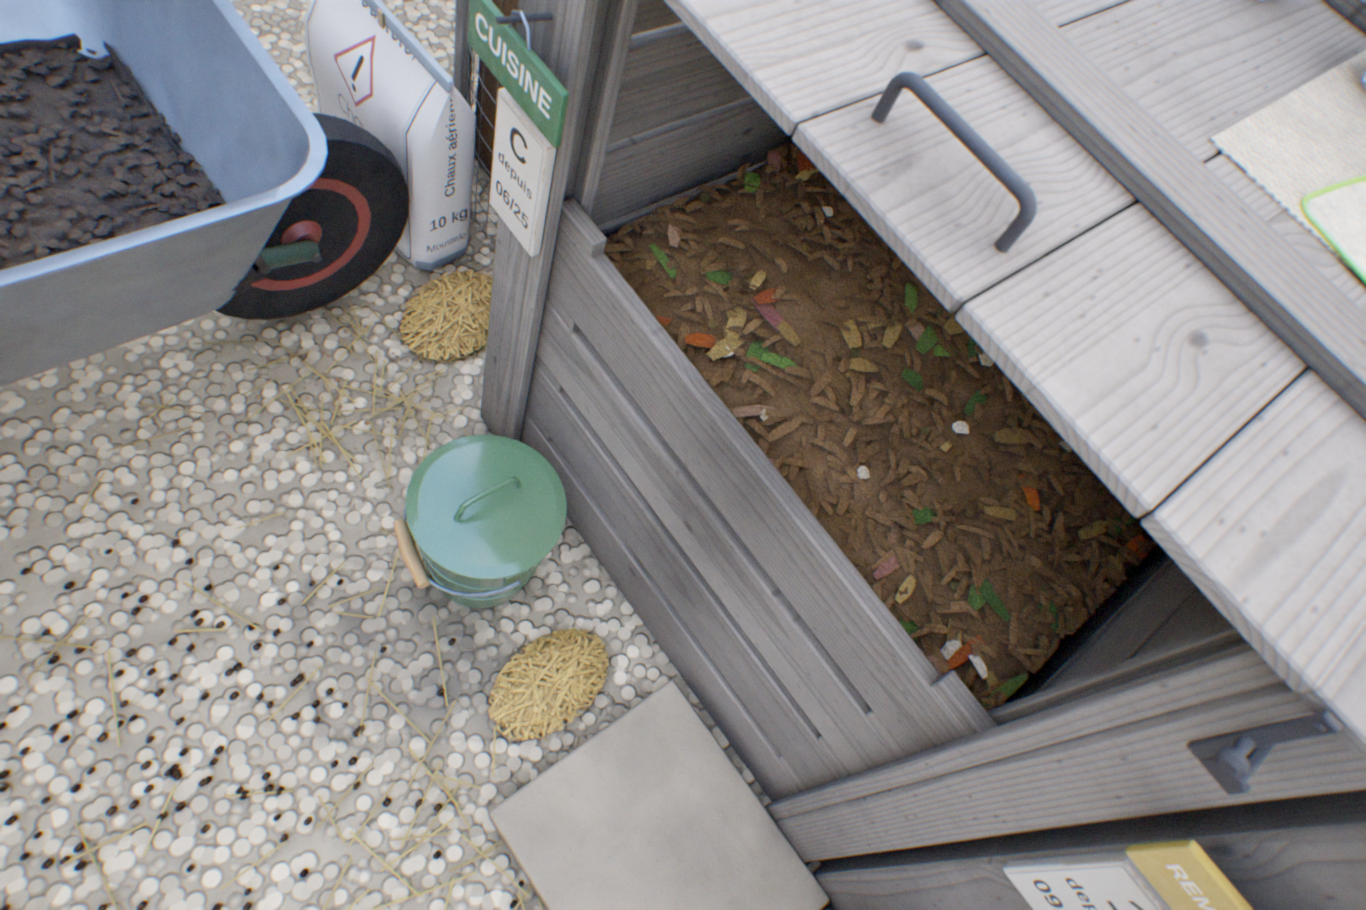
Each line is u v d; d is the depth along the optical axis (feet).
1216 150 2.115
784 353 3.429
